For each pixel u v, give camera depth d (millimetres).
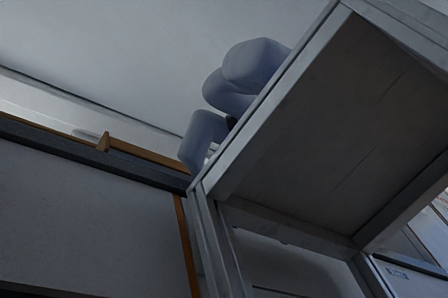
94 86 1876
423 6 398
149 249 586
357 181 732
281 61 828
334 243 765
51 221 525
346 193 745
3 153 571
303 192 717
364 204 776
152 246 595
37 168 586
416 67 608
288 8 1860
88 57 1789
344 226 803
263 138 575
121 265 534
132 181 689
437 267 1165
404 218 766
